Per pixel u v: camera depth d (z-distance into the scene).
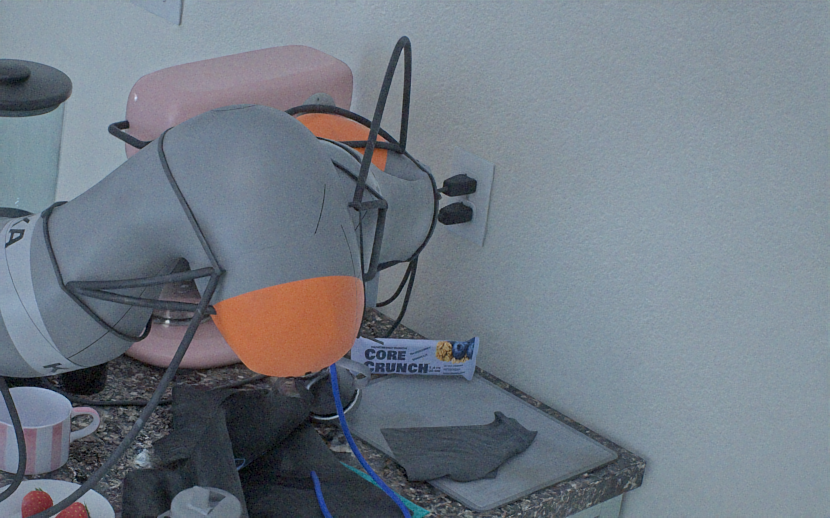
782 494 2.461
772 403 2.442
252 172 1.681
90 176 3.366
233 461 2.300
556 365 2.688
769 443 2.459
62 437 2.432
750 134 2.381
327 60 2.736
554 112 2.595
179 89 2.592
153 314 2.728
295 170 1.685
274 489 2.420
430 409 2.647
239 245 1.683
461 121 2.718
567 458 2.566
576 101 2.564
